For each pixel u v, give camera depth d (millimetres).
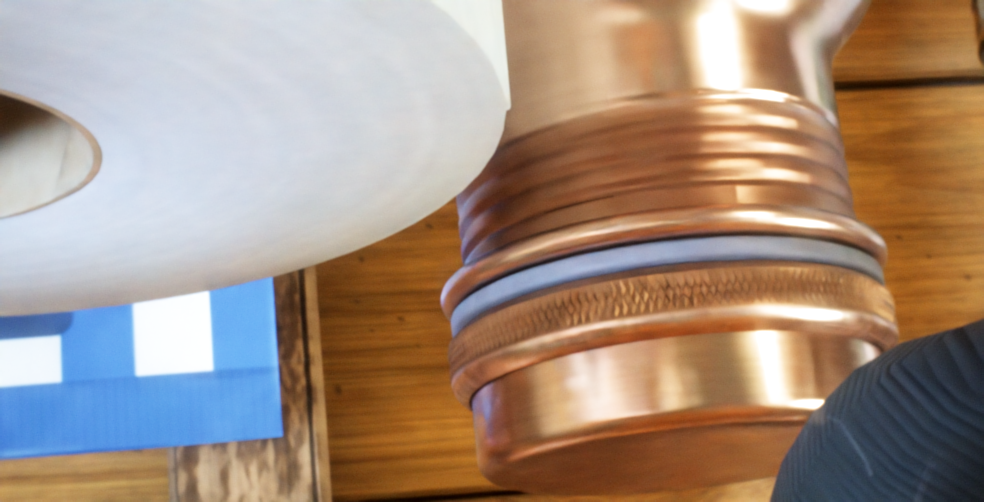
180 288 222
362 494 628
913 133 692
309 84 161
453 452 636
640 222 206
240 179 184
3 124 193
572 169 214
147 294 224
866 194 682
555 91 217
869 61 699
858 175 684
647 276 204
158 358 374
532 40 221
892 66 700
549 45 219
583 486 237
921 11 709
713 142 212
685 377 202
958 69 702
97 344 375
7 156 192
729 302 203
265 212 195
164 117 166
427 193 193
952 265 675
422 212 199
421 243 660
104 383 372
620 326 203
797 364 205
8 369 373
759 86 217
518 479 227
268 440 479
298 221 199
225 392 372
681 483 242
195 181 184
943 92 699
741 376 202
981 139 694
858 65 698
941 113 696
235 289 380
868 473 76
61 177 185
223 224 198
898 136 691
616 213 210
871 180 684
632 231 206
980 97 699
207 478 474
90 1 140
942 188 685
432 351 647
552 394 208
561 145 216
